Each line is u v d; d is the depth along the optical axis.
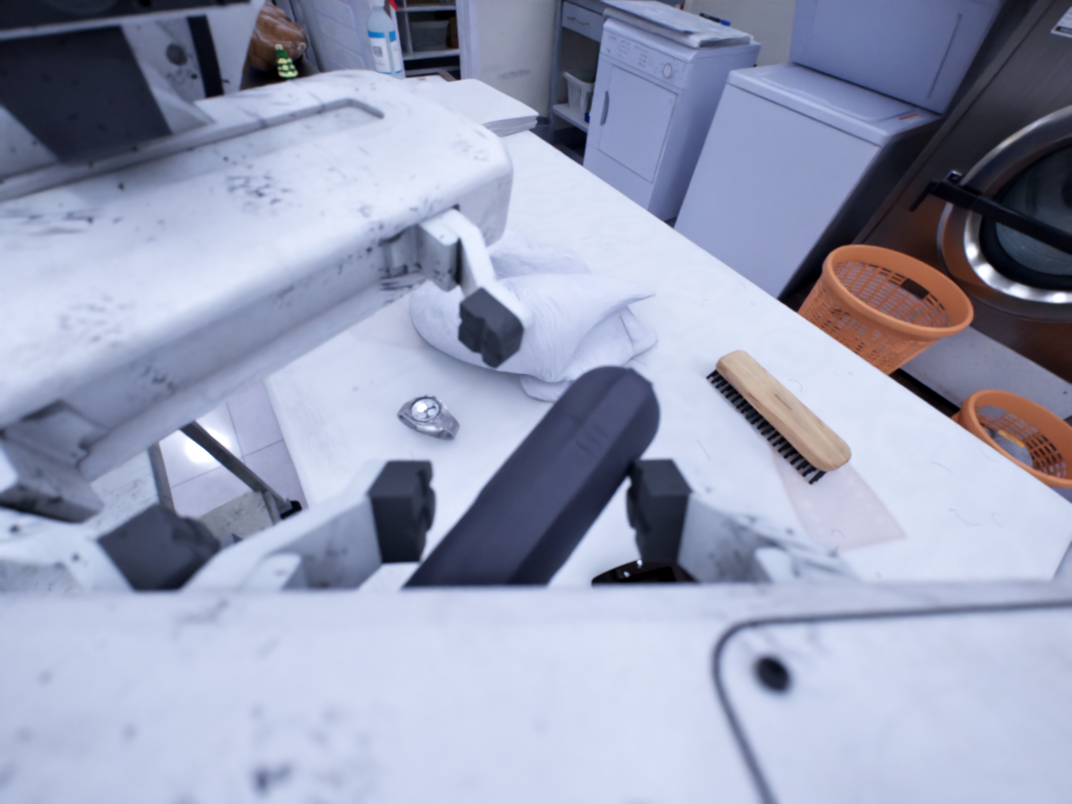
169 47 0.129
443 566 0.079
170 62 0.130
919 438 0.538
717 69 1.855
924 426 0.551
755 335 0.636
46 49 0.076
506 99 1.068
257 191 0.105
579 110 2.638
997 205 1.136
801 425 0.481
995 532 0.462
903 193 1.372
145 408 0.100
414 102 0.140
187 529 0.077
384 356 0.548
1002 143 1.099
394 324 0.586
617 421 0.085
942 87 1.432
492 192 0.139
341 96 0.133
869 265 1.540
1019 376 1.324
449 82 1.114
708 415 0.531
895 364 1.278
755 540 0.070
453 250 0.124
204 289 0.088
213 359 0.106
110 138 0.088
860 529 0.451
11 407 0.072
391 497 0.079
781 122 1.579
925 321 1.337
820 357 0.617
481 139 0.137
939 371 1.498
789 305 1.850
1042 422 1.200
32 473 0.074
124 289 0.083
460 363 0.551
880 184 1.631
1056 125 1.010
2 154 0.089
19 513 0.074
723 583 0.077
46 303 0.079
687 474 0.088
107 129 0.087
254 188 0.105
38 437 0.082
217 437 1.373
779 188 1.686
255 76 0.847
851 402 0.566
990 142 1.167
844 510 0.464
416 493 0.083
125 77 0.085
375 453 0.460
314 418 0.480
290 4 1.671
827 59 1.672
